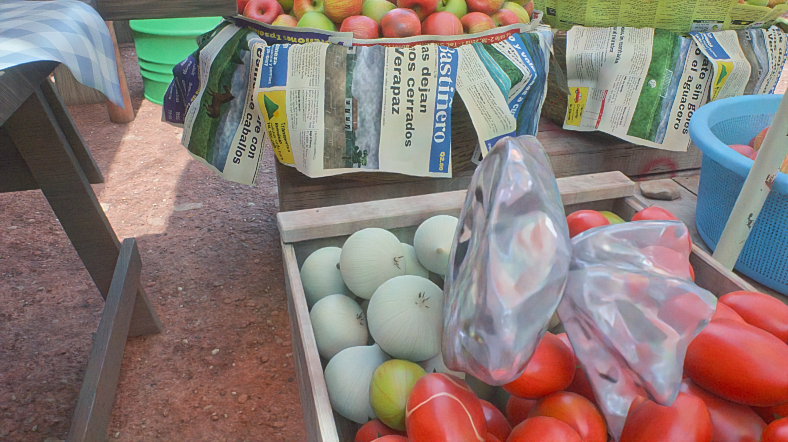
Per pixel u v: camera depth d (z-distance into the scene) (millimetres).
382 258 547
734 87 1288
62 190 997
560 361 419
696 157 1620
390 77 947
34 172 970
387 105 955
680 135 1297
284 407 1021
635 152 1553
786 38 1350
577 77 1384
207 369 1101
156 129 2212
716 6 1262
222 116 1092
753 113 1186
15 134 934
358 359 482
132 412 1009
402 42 953
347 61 951
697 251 631
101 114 2353
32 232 1537
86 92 2433
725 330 406
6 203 1675
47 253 1446
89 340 1167
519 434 335
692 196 1263
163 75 2374
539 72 1062
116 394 1047
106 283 1104
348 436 649
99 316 1234
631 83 1287
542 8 1476
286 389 1059
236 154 1099
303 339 502
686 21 1292
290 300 624
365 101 954
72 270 1382
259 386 1065
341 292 601
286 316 1238
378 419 451
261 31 1037
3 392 1047
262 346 1158
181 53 2309
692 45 1292
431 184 1250
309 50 969
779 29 1387
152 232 1537
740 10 1267
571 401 389
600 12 1344
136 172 1867
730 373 389
